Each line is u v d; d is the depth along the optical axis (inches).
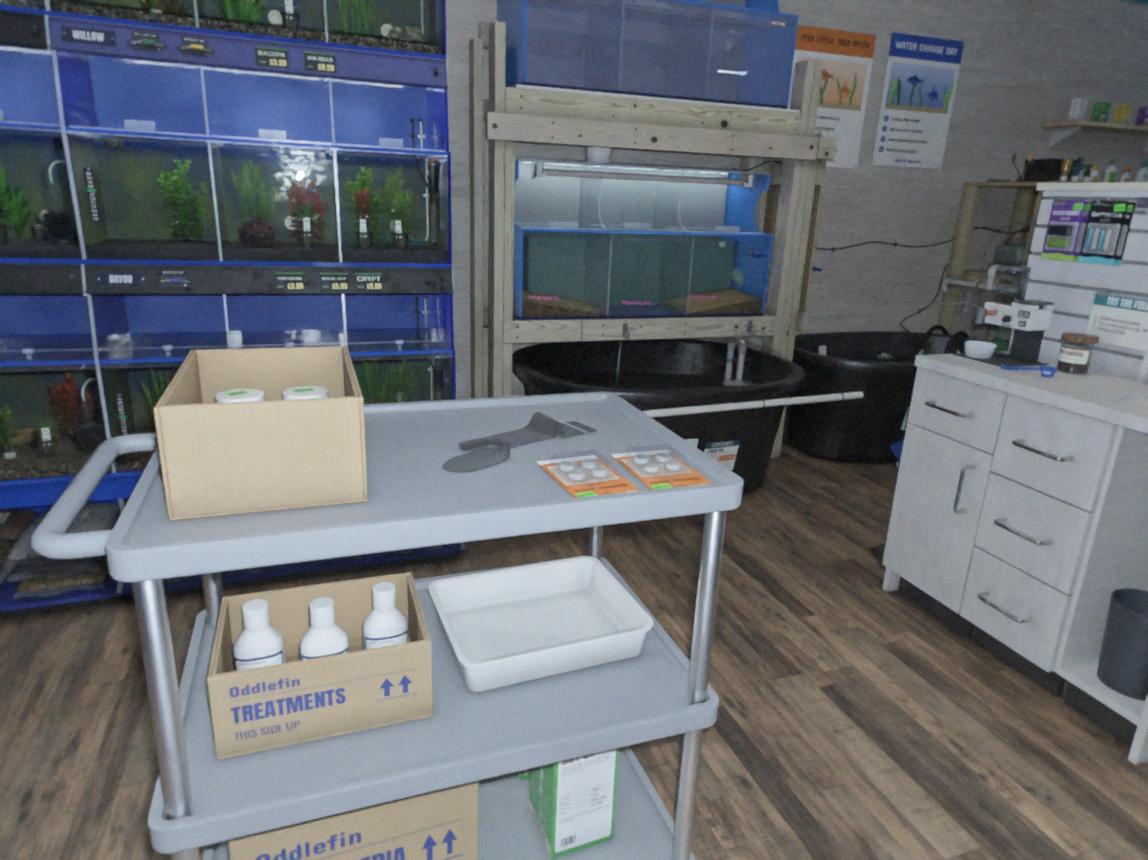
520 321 114.41
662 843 48.36
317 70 80.65
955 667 77.97
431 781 36.61
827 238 150.63
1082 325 79.99
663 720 40.69
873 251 155.38
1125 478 66.49
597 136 108.66
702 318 125.15
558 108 107.07
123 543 29.61
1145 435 65.66
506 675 42.90
